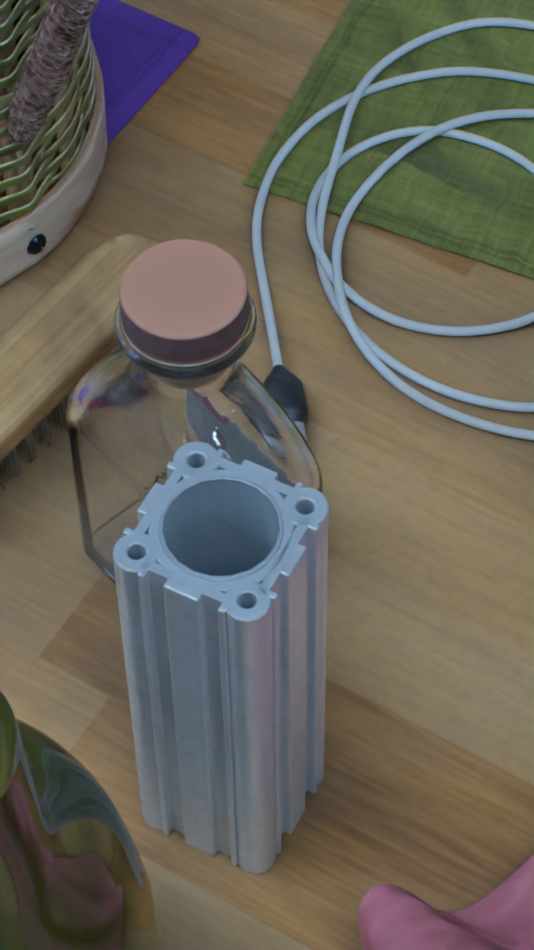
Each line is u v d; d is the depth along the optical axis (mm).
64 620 824
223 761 725
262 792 728
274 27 975
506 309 895
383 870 772
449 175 929
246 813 739
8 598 829
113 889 605
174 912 764
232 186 929
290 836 779
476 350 884
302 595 676
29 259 902
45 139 874
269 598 652
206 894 768
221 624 655
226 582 655
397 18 975
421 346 886
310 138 940
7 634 821
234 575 655
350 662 814
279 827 760
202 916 764
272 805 741
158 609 672
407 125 943
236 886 769
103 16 978
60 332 846
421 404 870
